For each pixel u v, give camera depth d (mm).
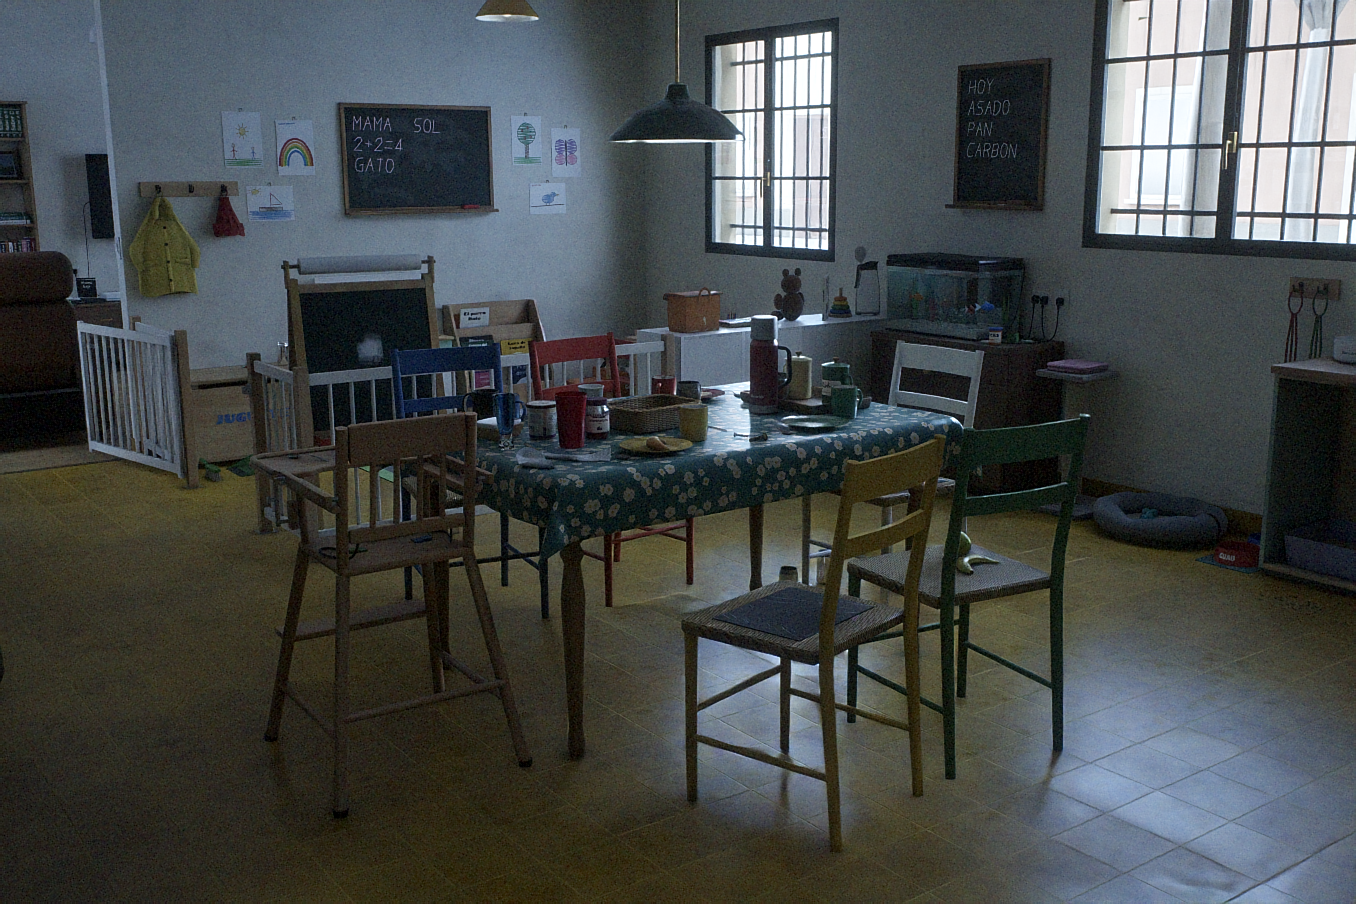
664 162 8636
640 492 3403
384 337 5598
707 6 8084
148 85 6954
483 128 8087
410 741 3632
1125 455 6068
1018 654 4260
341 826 3162
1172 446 5865
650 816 3203
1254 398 5524
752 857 3010
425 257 8014
